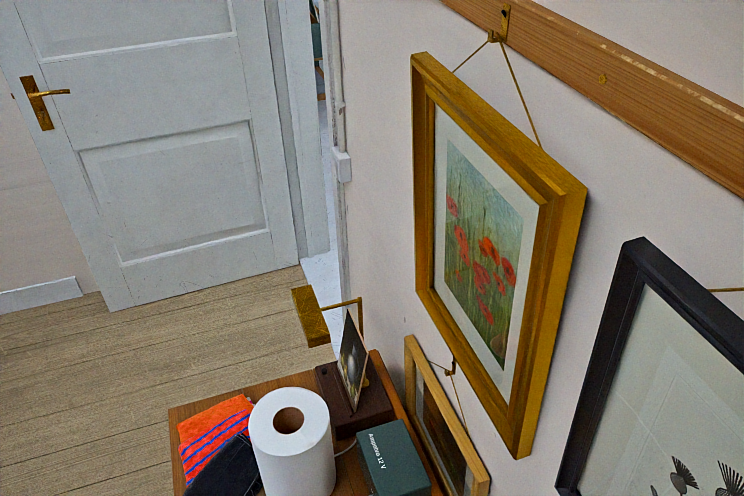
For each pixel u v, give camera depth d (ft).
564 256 1.690
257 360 7.549
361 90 3.649
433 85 2.229
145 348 7.751
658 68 1.277
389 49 2.985
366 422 3.922
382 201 3.755
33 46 5.953
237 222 8.155
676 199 1.342
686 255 1.351
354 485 3.699
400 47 2.827
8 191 7.332
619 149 1.490
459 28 2.189
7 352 7.745
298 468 3.230
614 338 1.527
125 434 6.716
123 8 6.051
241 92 7.042
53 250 8.030
